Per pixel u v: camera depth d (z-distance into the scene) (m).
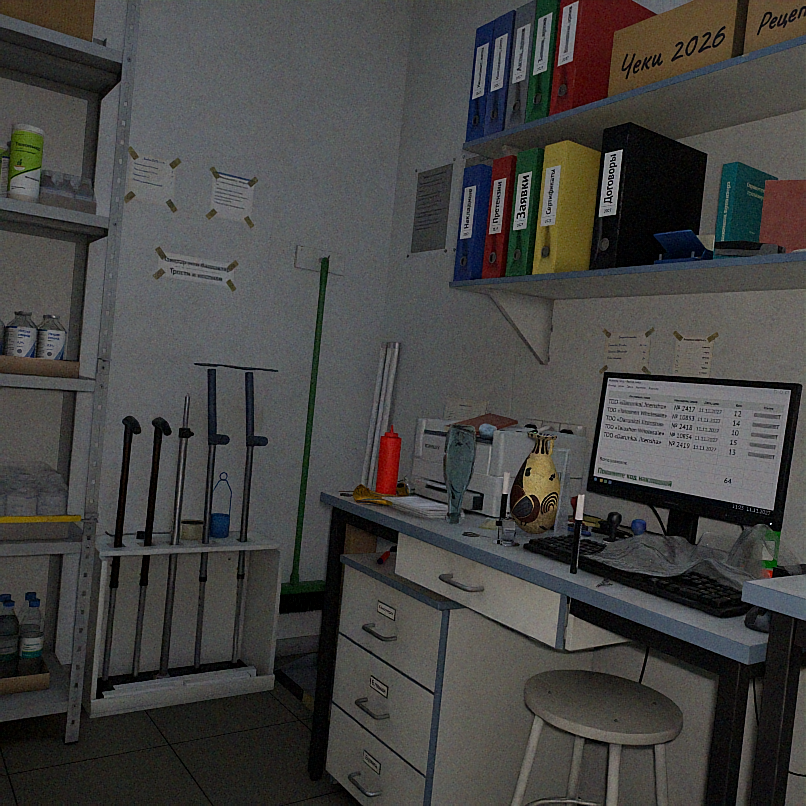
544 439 1.638
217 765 2.049
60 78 2.263
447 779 1.694
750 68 1.503
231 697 2.477
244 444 2.733
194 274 2.581
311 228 2.811
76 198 2.076
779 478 1.473
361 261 2.939
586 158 1.895
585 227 1.912
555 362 2.238
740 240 1.527
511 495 1.653
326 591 2.013
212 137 2.582
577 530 1.355
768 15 1.480
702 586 1.245
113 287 2.054
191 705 2.392
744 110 1.714
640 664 1.933
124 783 1.920
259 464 2.771
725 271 1.536
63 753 2.035
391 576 1.814
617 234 1.705
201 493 2.659
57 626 2.393
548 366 2.260
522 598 1.403
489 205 2.075
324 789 1.982
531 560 1.433
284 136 2.722
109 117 2.396
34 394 2.340
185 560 2.625
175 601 2.617
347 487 2.984
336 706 1.984
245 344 2.705
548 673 1.673
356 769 1.889
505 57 2.057
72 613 2.452
